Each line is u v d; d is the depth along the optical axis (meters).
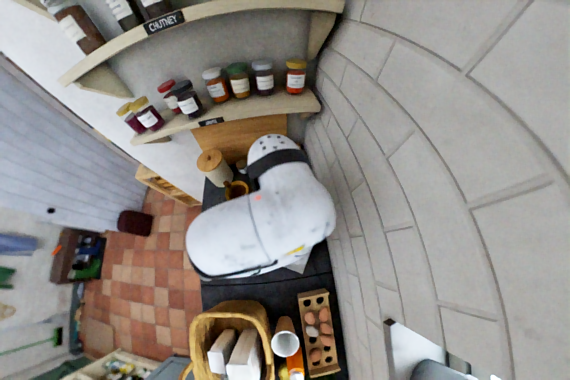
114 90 0.241
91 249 1.083
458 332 0.065
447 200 0.102
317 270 0.504
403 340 0.142
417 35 0.082
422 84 0.102
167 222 1.452
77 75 0.117
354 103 0.245
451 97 0.077
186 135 0.560
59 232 0.835
